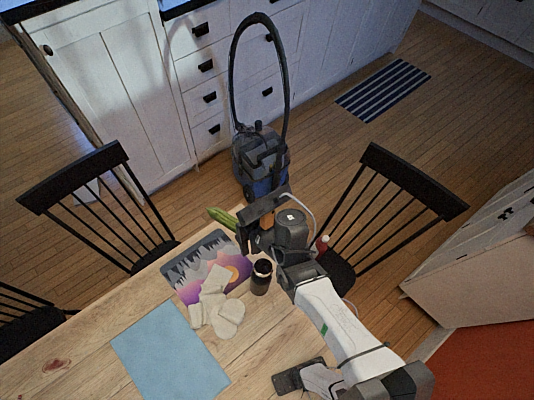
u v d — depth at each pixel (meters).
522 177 1.520
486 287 1.003
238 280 0.726
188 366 0.642
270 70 1.538
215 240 0.773
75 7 0.813
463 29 2.466
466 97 2.139
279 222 0.332
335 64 1.909
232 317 0.663
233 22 1.179
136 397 0.618
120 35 0.954
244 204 1.745
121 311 0.696
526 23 2.115
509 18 2.172
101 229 1.674
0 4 0.741
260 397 0.618
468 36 2.457
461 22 2.448
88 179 0.712
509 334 0.977
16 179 1.826
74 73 0.951
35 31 0.805
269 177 1.518
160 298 0.709
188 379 0.631
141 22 0.965
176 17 1.019
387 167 0.697
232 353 0.655
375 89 2.168
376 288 1.524
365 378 0.221
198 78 1.277
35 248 1.623
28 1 0.747
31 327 0.990
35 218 1.705
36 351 0.658
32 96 2.147
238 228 0.413
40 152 1.919
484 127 2.012
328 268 1.080
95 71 0.988
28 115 2.064
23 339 0.974
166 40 1.057
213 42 1.190
